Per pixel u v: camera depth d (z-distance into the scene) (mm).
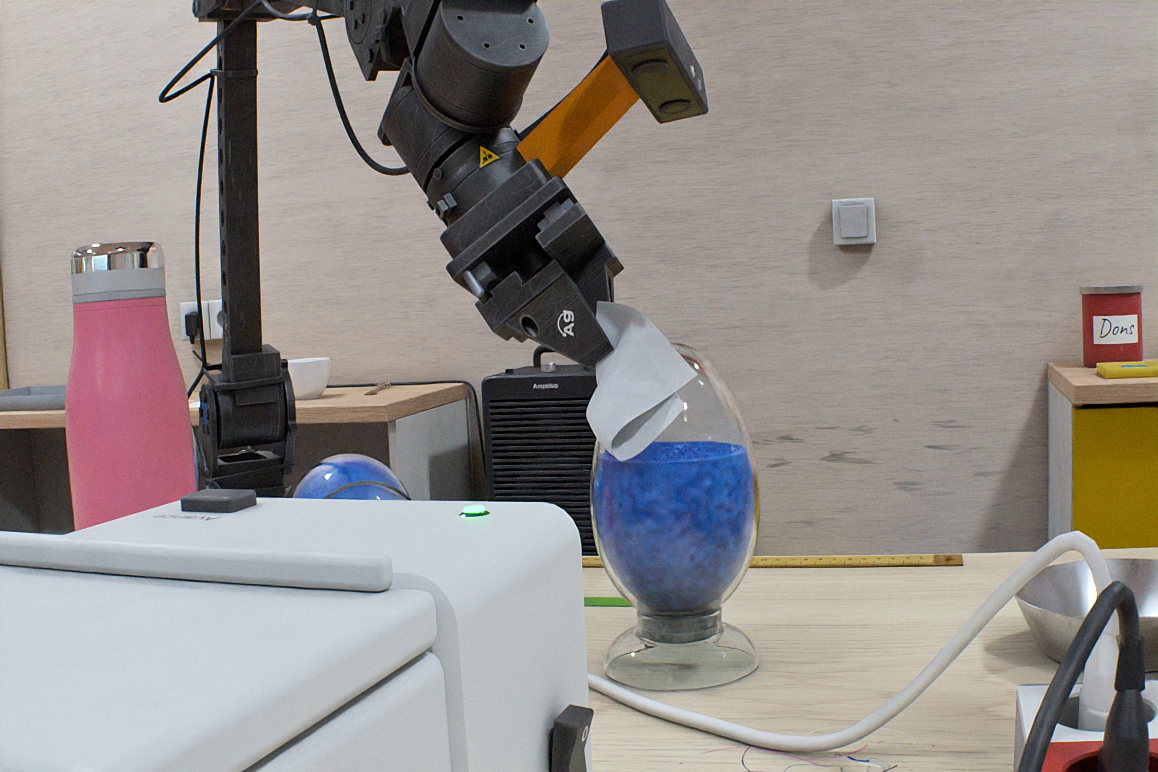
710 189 2335
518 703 267
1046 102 2137
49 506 2852
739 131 2309
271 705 176
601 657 640
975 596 697
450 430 2412
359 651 202
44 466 2845
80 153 2751
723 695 568
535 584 279
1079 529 1807
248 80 1094
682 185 2350
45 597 232
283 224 2606
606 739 522
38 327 2829
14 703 167
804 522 2338
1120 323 1969
